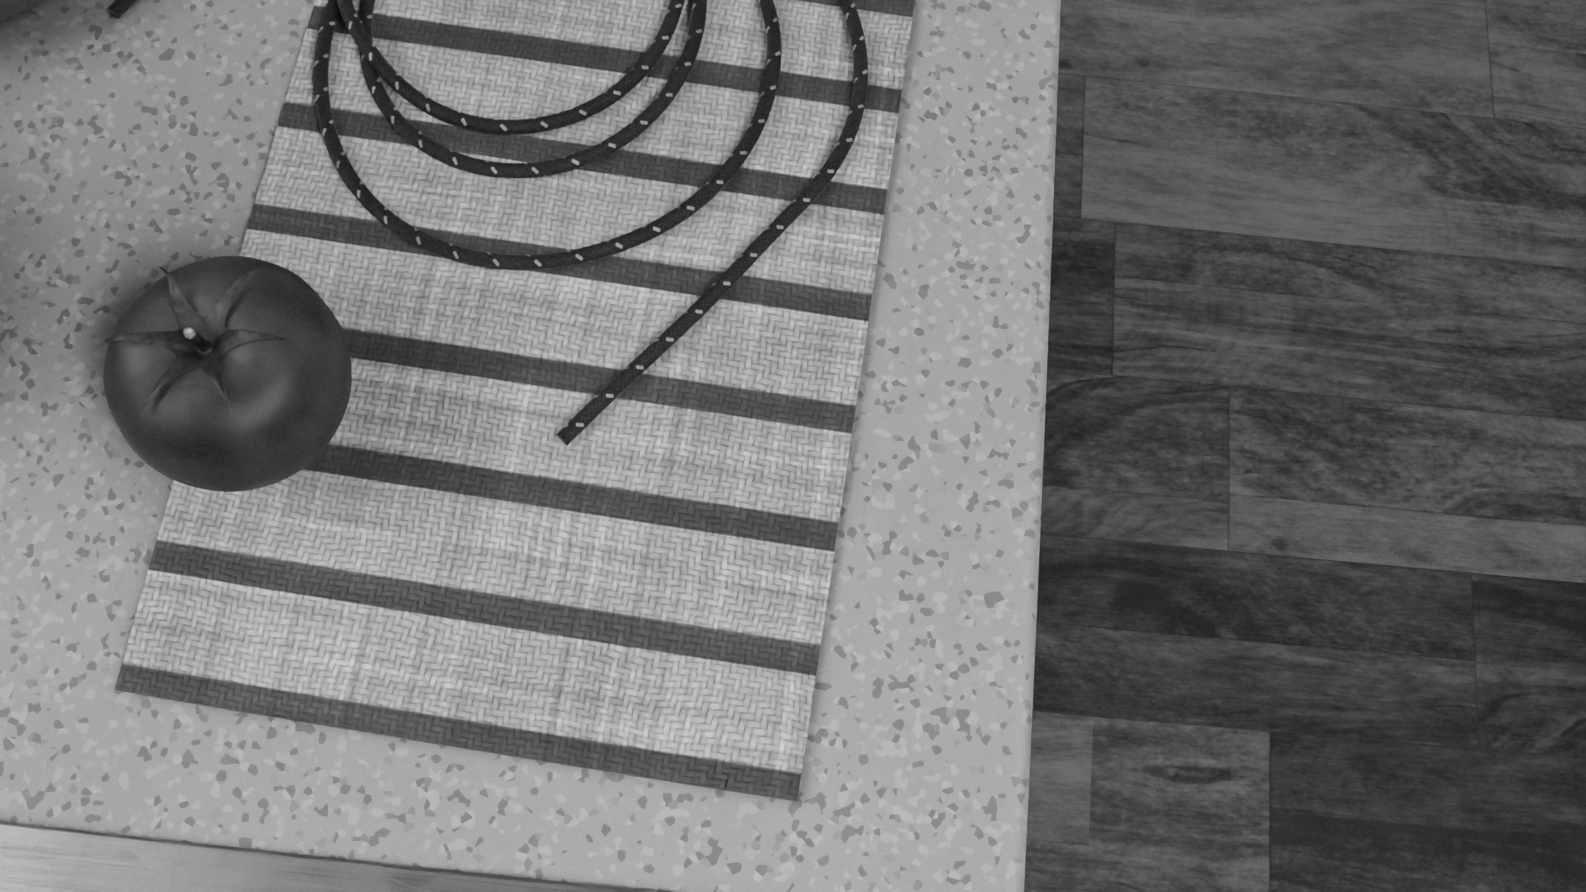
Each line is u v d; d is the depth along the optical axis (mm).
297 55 426
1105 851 1202
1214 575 1275
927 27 434
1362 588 1275
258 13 430
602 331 400
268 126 418
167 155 415
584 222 409
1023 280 410
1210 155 1401
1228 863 1201
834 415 394
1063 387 1325
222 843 358
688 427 392
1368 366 1339
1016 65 431
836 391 396
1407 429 1321
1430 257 1375
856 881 360
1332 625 1265
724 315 402
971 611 381
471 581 378
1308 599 1271
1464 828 1214
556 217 410
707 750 366
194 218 409
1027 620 381
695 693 371
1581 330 1356
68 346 396
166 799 361
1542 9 1464
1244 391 1328
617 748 366
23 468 386
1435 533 1292
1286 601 1270
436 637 373
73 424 390
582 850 360
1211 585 1273
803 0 433
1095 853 1201
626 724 368
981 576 384
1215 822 1211
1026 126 425
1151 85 1422
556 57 425
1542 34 1455
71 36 426
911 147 422
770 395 395
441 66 423
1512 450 1318
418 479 386
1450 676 1254
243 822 360
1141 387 1327
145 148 415
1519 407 1331
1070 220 1376
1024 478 393
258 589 376
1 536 380
